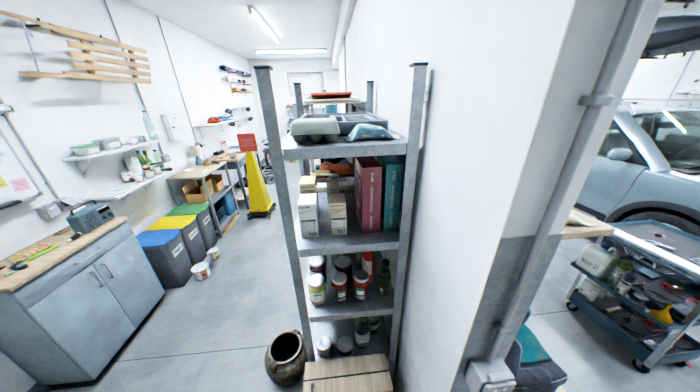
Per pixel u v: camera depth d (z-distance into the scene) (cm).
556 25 26.4
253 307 198.0
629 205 221.2
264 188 343.5
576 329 170.6
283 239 292.5
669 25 220.1
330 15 280.0
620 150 216.5
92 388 143.4
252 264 249.8
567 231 49.0
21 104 138.5
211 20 282.5
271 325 181.7
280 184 66.0
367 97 126.0
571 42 25.9
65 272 129.9
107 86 195.7
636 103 461.6
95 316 144.5
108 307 153.3
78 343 133.8
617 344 159.3
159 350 165.2
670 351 136.5
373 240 81.0
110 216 165.2
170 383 145.4
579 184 34.7
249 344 167.9
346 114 119.5
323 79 611.9
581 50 26.4
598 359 150.8
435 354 67.6
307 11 264.5
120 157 204.3
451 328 56.7
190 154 300.5
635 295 135.6
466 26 43.0
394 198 80.2
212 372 151.0
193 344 168.8
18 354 125.0
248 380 146.2
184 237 228.5
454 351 55.9
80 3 176.6
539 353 97.8
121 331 161.2
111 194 177.0
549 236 38.4
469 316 48.5
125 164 208.9
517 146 33.2
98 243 149.7
